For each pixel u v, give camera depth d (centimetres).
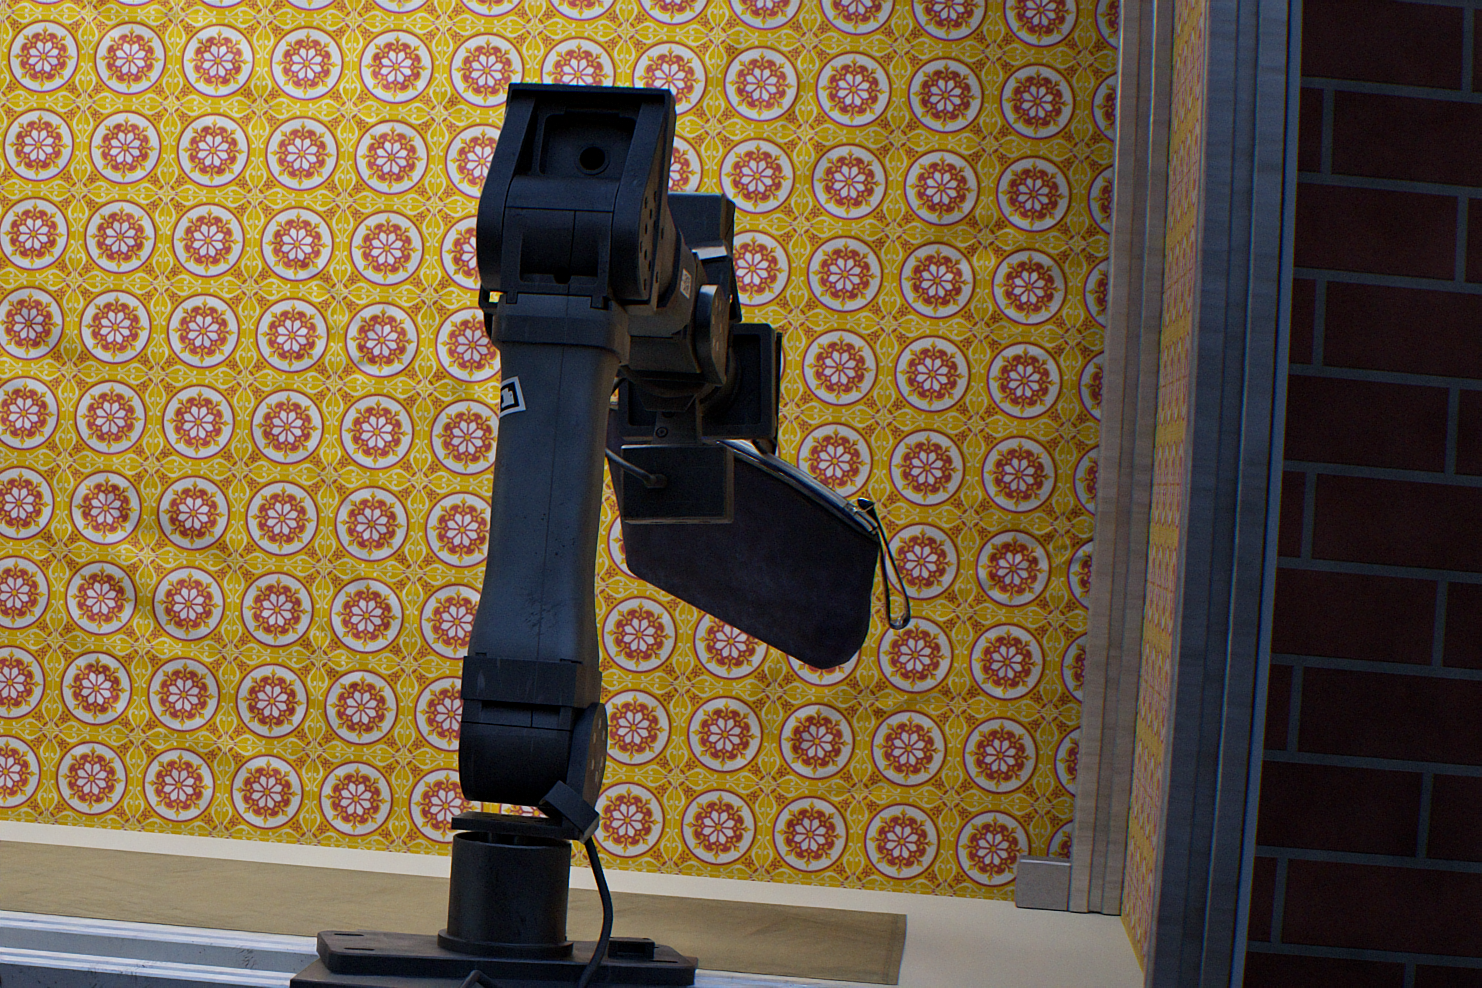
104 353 257.3
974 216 241.8
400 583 254.0
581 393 168.4
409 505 253.3
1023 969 211.2
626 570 250.1
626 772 251.5
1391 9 243.1
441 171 250.3
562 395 168.6
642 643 250.4
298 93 252.1
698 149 245.9
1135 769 235.8
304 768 256.9
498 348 171.7
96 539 258.8
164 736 259.1
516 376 169.3
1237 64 149.6
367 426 253.4
